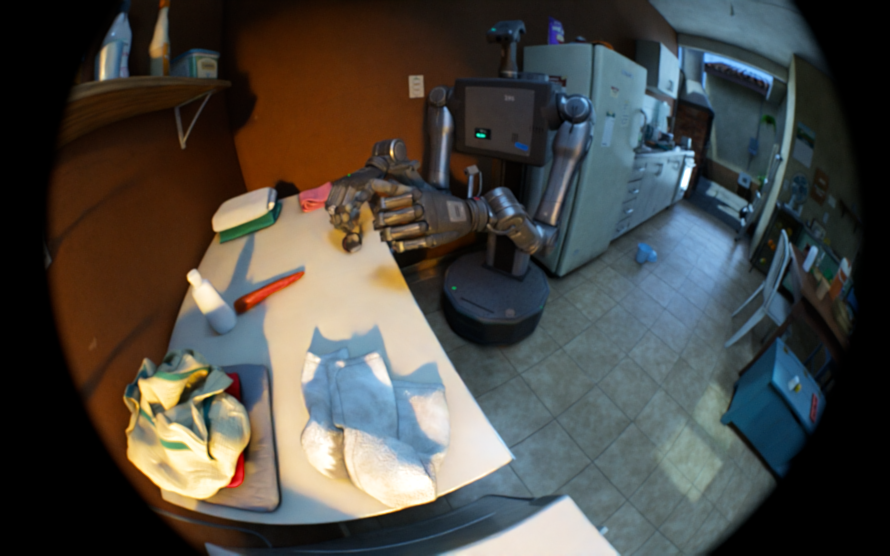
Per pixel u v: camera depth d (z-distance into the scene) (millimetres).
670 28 1835
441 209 396
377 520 491
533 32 1277
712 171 4176
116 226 156
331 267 495
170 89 212
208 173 608
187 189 463
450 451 216
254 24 627
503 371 1139
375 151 635
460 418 253
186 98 347
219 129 697
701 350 990
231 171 824
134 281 196
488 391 1051
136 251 218
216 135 671
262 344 316
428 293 1620
